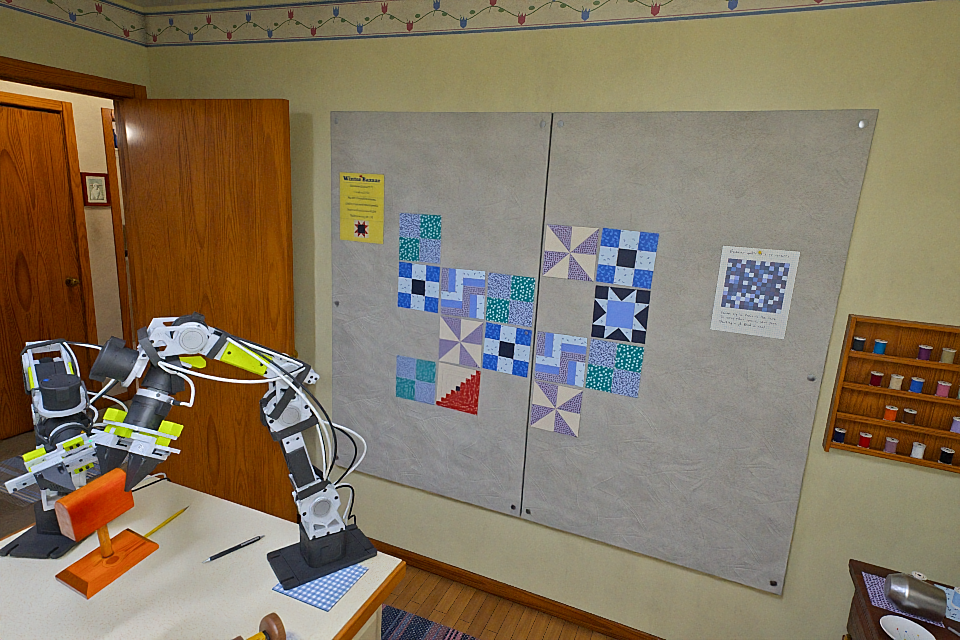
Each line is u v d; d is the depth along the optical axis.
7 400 3.594
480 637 2.235
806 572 1.947
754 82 1.744
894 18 1.592
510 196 2.071
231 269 2.514
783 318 1.791
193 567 1.224
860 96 1.650
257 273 2.452
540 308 2.104
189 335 0.991
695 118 1.786
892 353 1.726
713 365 1.900
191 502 1.459
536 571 2.369
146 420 0.973
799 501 1.913
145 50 2.678
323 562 1.225
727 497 1.962
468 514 2.452
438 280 2.251
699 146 1.796
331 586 1.181
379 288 2.371
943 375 1.689
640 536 2.114
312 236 2.510
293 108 2.425
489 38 2.039
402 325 2.360
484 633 2.255
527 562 2.378
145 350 0.960
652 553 2.107
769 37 1.709
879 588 1.505
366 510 2.678
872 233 1.697
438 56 2.126
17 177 3.479
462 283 2.211
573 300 2.048
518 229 2.082
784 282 1.771
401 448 2.478
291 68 2.392
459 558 2.514
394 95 2.227
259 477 2.679
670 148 1.830
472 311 2.216
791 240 1.744
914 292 1.685
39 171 3.579
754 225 1.776
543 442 2.201
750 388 1.868
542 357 2.135
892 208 1.668
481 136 2.073
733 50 1.751
